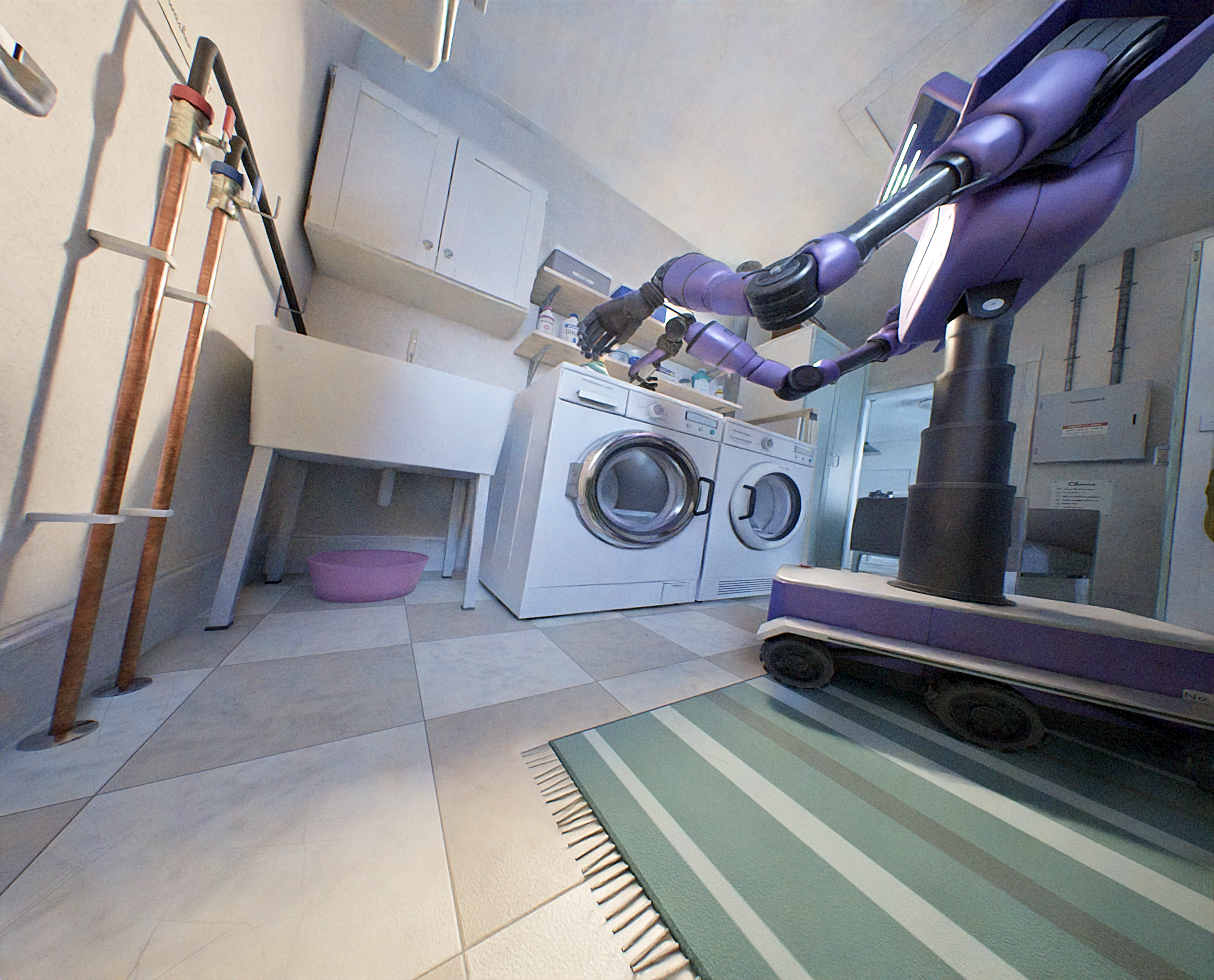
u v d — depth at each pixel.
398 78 1.353
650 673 0.722
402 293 1.331
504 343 1.626
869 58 1.277
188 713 0.479
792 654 0.704
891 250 2.132
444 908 0.280
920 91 0.764
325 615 0.880
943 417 0.785
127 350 0.492
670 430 1.181
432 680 0.619
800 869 0.333
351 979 0.235
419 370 0.887
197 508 0.755
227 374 0.778
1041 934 0.296
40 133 0.340
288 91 0.820
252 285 0.818
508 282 1.334
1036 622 0.586
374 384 0.842
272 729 0.463
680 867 0.325
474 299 1.328
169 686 0.535
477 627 0.891
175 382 0.607
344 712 0.511
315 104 0.992
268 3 0.677
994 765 0.515
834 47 1.256
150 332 0.437
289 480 1.248
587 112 1.534
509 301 1.334
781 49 1.274
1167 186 1.625
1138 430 1.827
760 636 0.711
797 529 1.550
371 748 0.445
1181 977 0.274
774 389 1.144
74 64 0.359
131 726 0.446
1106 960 0.281
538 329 1.503
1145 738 0.521
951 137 0.540
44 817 0.323
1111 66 0.470
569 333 1.614
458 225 1.224
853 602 0.712
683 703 0.609
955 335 0.799
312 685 0.571
